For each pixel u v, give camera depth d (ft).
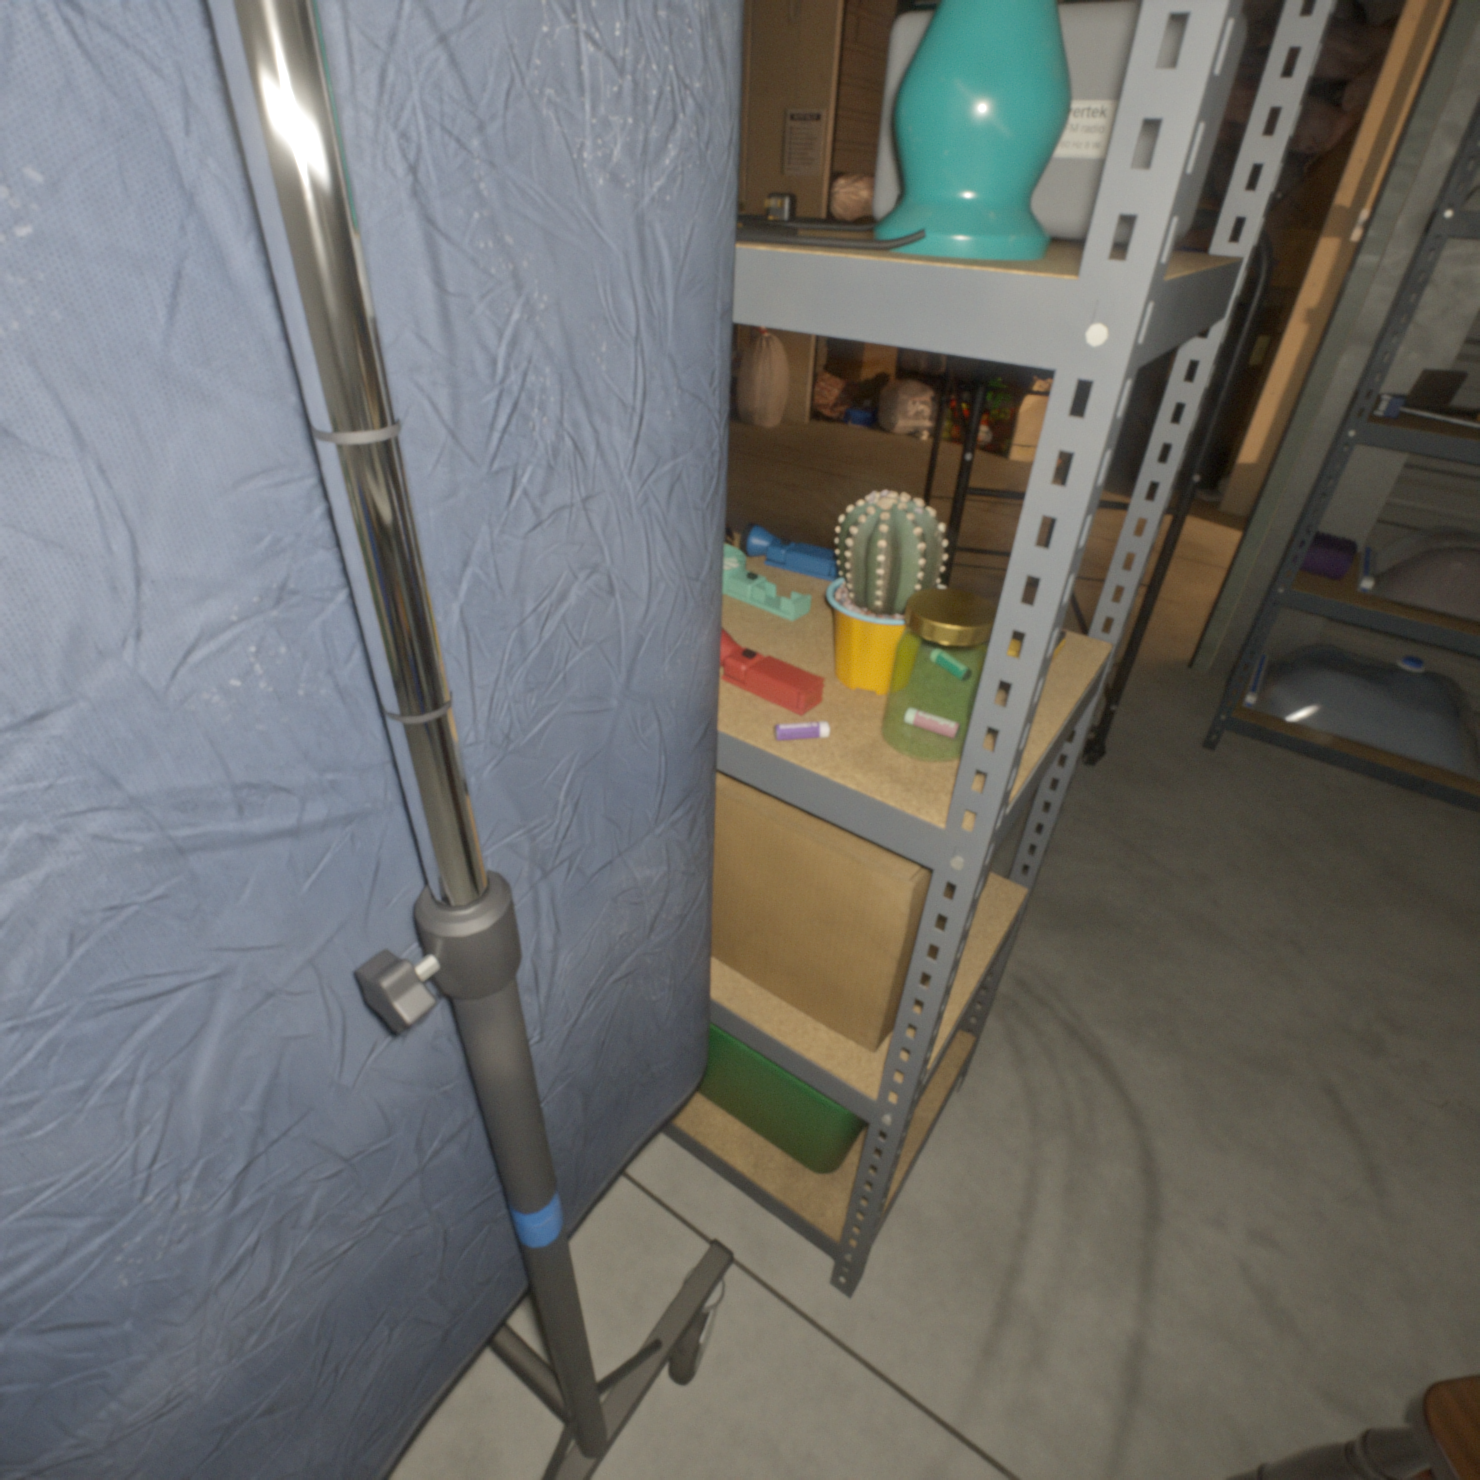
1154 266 1.268
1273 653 8.055
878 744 2.354
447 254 0.951
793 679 2.469
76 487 0.740
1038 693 1.809
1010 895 3.633
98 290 0.699
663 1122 2.535
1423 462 6.702
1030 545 1.591
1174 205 1.236
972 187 1.593
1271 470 7.376
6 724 0.761
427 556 1.084
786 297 1.655
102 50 0.643
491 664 1.259
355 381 0.742
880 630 2.416
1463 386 6.336
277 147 0.633
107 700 0.825
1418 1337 3.540
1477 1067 4.701
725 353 1.497
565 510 1.274
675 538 1.509
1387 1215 3.985
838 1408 3.286
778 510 12.257
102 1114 0.970
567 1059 1.871
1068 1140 4.272
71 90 0.637
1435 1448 2.115
